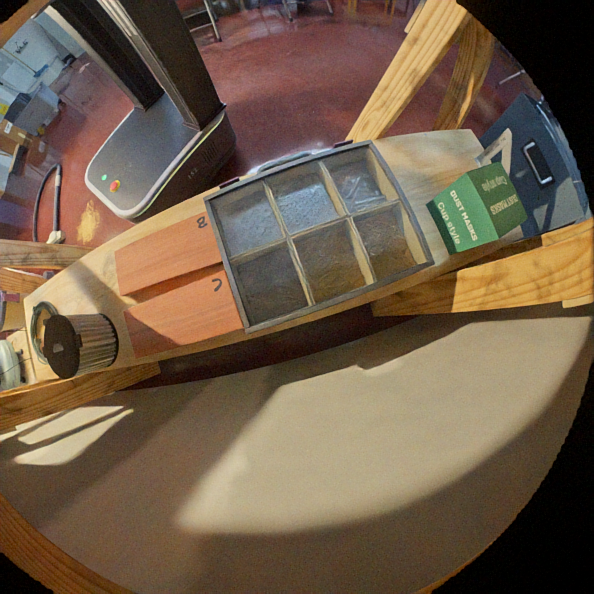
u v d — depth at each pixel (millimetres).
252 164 811
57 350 413
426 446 147
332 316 712
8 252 435
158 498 188
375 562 56
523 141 240
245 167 817
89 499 173
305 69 785
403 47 196
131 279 511
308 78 779
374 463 165
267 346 755
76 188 1070
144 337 493
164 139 623
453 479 89
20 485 158
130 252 518
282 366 687
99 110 1123
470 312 420
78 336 399
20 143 1498
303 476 188
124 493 195
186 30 290
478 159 331
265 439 293
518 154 297
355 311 694
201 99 503
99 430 435
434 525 60
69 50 1400
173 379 830
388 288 402
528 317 205
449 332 387
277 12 863
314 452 226
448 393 206
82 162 1086
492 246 332
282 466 218
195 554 102
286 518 134
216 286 459
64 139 1206
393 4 618
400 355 412
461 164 356
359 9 710
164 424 436
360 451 194
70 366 399
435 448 137
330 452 215
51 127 1331
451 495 75
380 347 520
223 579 73
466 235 293
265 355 755
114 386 644
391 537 72
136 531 128
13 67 1060
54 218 1059
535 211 315
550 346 106
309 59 783
